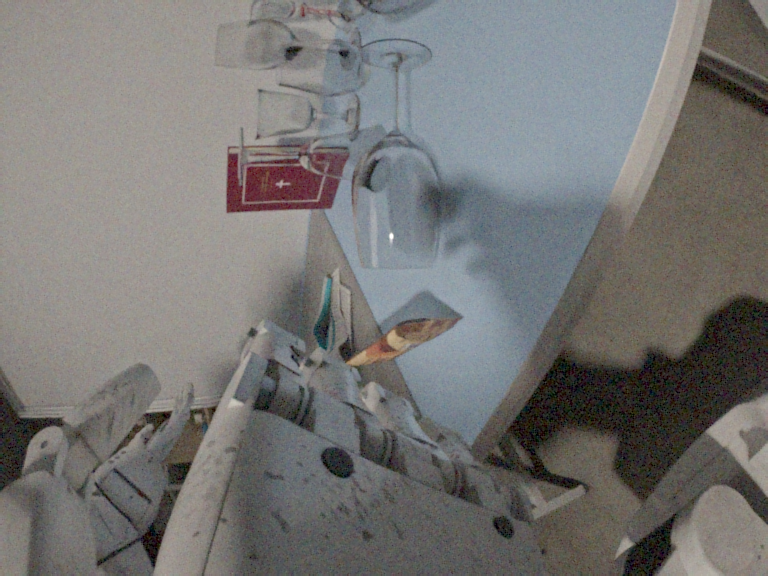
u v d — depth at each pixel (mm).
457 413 400
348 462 64
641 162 206
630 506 978
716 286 748
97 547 305
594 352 1143
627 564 421
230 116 710
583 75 215
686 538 329
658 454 905
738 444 466
